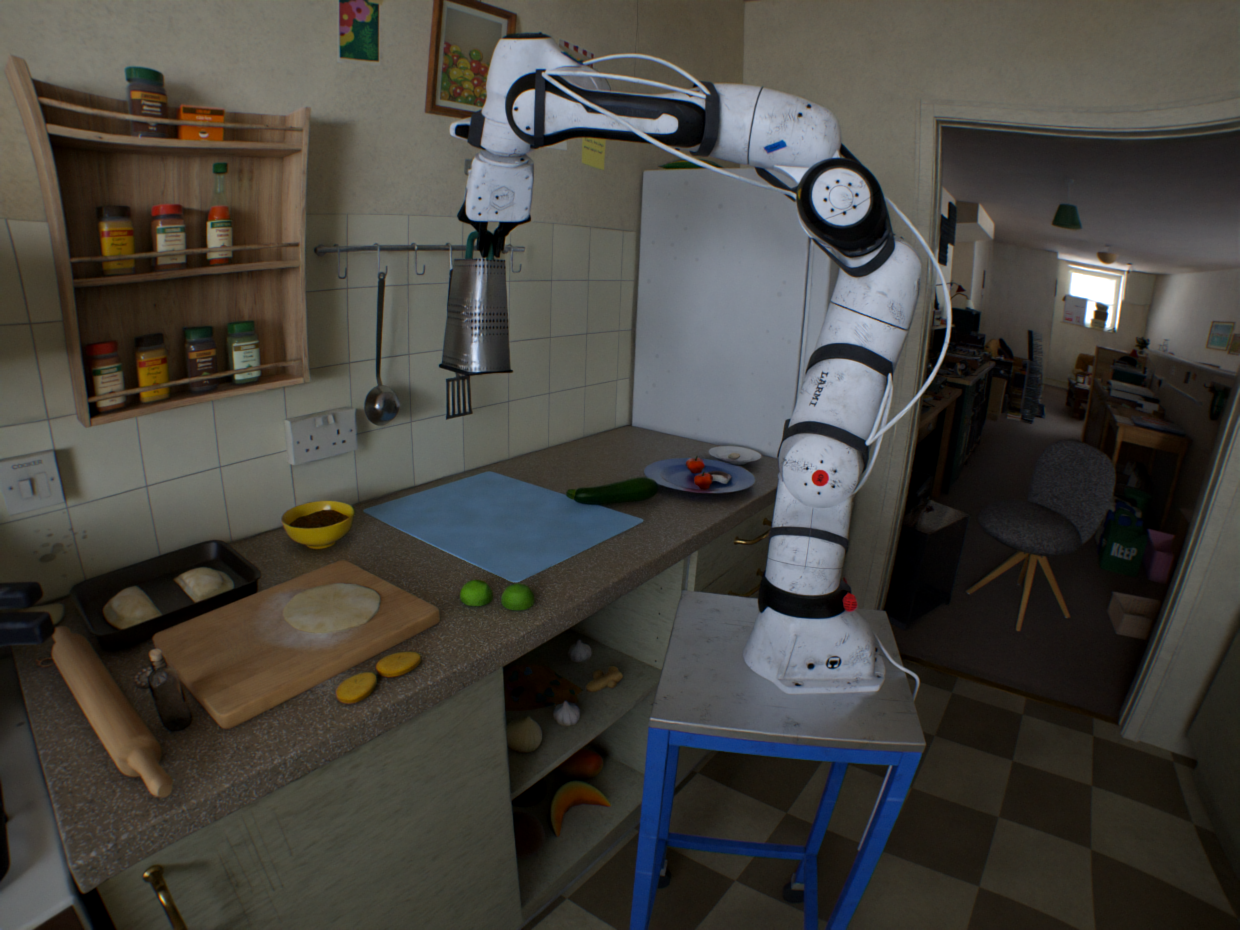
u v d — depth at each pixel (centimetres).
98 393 80.2
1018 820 155.6
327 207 112.1
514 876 110.5
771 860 151.7
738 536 154.4
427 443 146.4
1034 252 971.6
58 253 70.8
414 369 138.7
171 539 100.9
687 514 137.1
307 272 112.2
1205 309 762.4
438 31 116.8
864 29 186.6
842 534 87.9
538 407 173.7
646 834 91.1
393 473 140.4
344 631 83.6
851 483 76.4
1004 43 161.1
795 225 161.2
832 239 71.5
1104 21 144.7
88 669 62.1
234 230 97.4
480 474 155.3
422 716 83.7
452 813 92.6
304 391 118.2
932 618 274.8
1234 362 687.8
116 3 73.3
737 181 167.4
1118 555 314.5
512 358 161.9
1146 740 180.3
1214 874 133.9
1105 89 148.5
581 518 131.9
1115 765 171.7
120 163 78.1
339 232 115.3
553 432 180.9
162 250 83.1
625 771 163.1
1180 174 328.9
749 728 82.1
